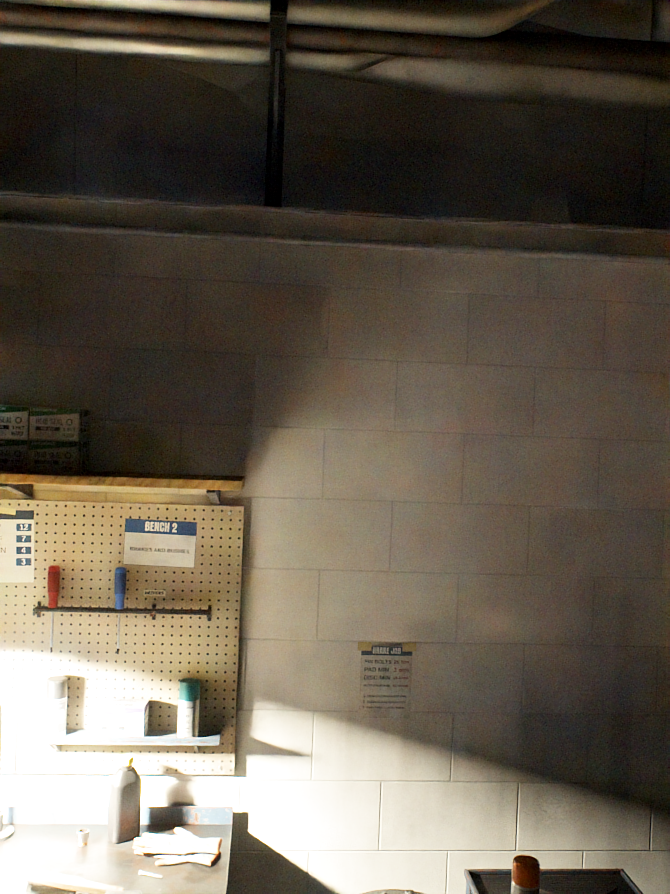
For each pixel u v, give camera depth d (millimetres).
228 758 2334
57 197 2291
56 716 2225
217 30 2027
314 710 2371
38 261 2299
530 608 2416
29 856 2117
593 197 2584
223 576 2328
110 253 2314
